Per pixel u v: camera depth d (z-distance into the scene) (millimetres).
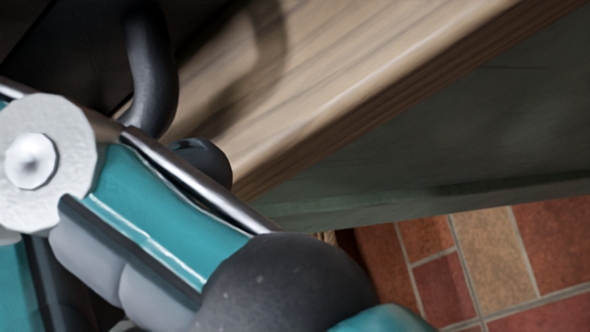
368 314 63
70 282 81
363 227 1574
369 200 567
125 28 289
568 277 1267
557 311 1284
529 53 378
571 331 1268
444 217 1433
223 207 72
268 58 294
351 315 64
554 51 385
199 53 324
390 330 62
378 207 577
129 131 76
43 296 78
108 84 339
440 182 598
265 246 67
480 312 1392
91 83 334
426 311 1474
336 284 65
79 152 72
